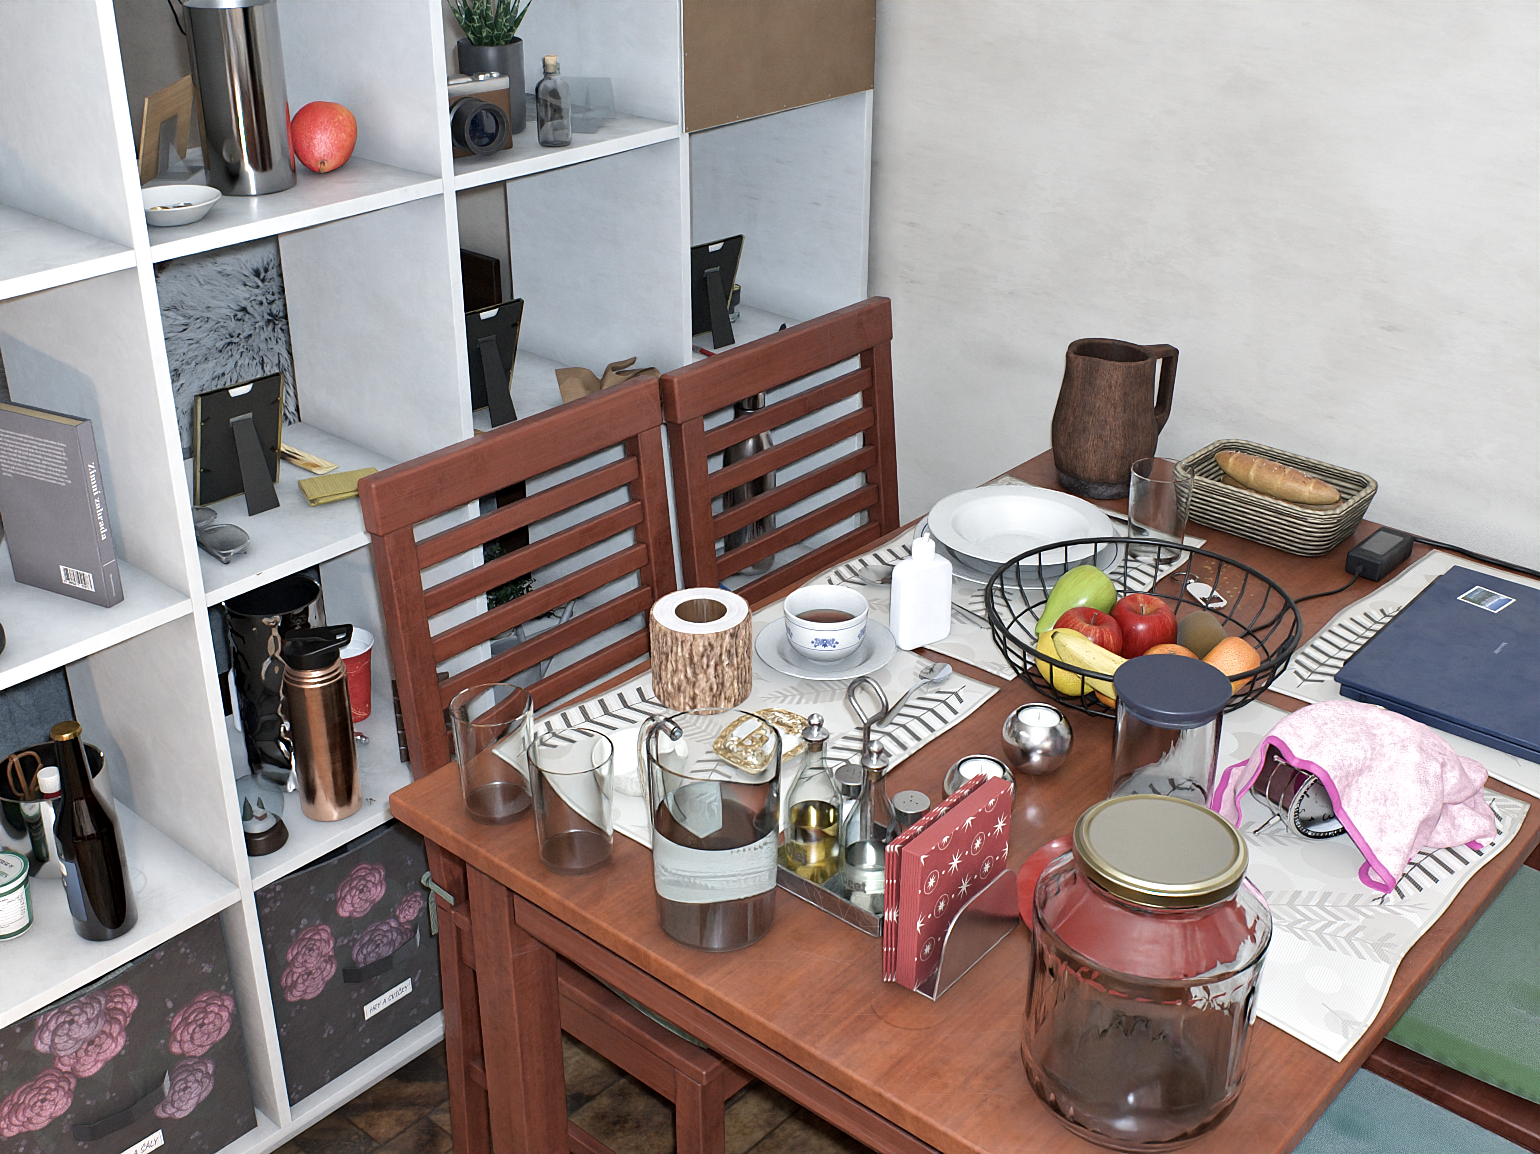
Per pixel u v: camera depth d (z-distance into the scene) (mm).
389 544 1702
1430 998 1680
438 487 1733
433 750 1801
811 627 1697
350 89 1913
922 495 2590
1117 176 2187
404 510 1707
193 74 1749
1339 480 2049
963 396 2474
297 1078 2133
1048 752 1543
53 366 1808
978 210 2347
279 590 2102
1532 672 1695
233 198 1781
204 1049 2005
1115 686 1463
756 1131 2175
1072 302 2297
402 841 2150
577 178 2261
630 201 2209
